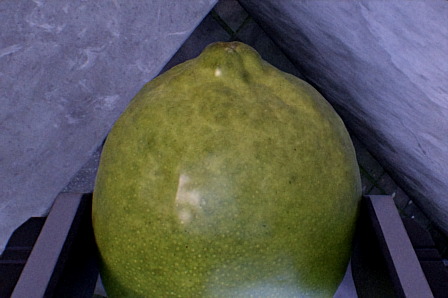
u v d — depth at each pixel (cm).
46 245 11.7
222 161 11.1
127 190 11.5
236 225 11.1
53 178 43.8
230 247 11.2
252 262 11.3
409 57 110.3
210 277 11.2
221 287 11.4
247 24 173.6
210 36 166.0
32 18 37.4
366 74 142.7
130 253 11.5
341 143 12.8
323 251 12.1
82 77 41.7
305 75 198.1
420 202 289.4
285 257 11.5
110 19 41.1
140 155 11.5
